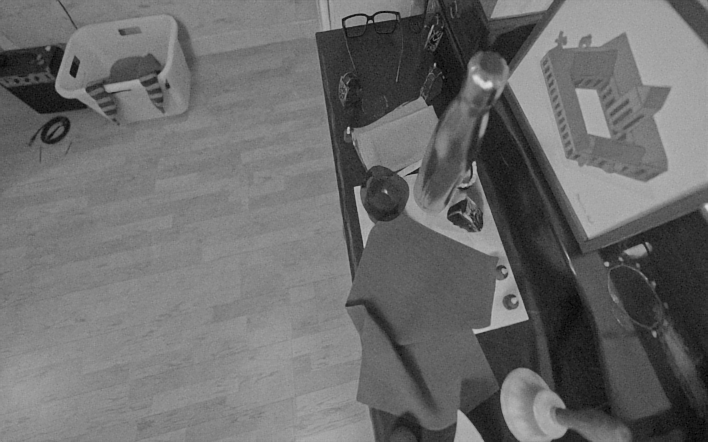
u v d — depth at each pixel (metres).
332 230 1.317
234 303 1.201
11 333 1.159
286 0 1.584
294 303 1.200
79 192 1.389
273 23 1.672
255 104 1.584
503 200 0.511
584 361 0.417
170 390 1.086
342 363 1.119
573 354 0.421
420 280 0.458
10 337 1.153
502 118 0.505
